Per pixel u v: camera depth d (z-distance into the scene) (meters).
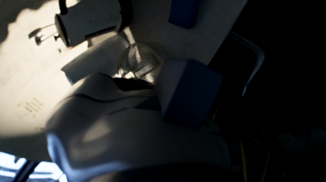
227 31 0.218
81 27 0.246
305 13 0.304
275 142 1.094
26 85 0.405
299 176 0.933
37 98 0.520
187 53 0.320
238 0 0.160
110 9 0.279
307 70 0.505
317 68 0.418
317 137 0.567
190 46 0.300
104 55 0.383
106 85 0.053
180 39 0.304
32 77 0.429
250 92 1.023
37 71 0.448
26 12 0.208
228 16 0.195
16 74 0.312
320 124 0.513
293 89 0.679
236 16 0.185
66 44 0.248
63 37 0.227
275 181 1.494
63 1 0.165
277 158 1.186
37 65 0.430
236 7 0.172
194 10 0.209
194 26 0.256
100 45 0.391
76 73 0.320
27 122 0.484
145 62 0.457
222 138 0.061
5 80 0.246
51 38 0.431
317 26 0.271
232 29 0.691
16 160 0.404
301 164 0.851
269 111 0.972
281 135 0.983
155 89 0.057
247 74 0.520
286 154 1.029
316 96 0.502
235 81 0.462
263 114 1.043
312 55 0.417
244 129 1.340
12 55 0.246
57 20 0.194
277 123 0.961
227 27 0.212
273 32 0.586
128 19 0.341
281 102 0.827
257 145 1.346
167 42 0.335
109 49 0.395
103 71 0.385
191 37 0.281
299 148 0.826
